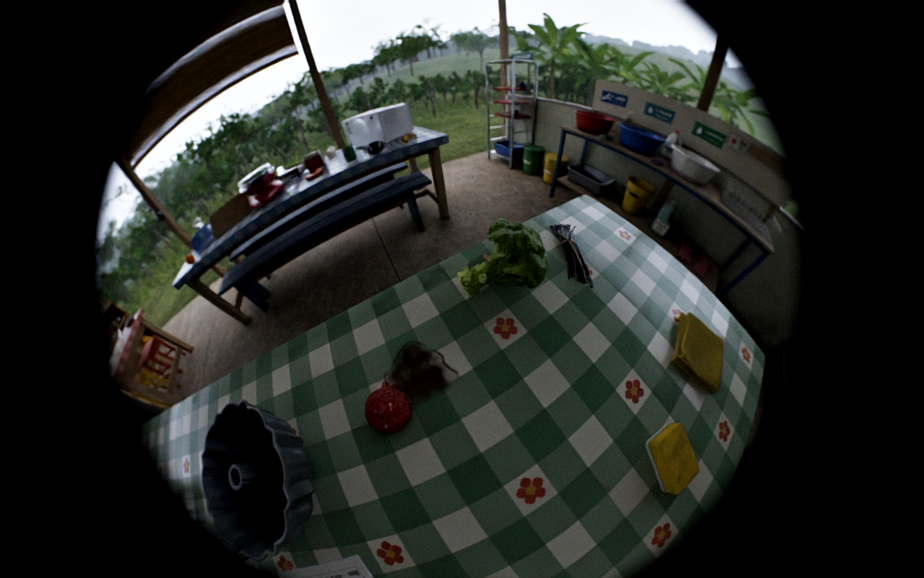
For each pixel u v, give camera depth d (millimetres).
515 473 203
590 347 303
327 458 226
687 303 303
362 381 314
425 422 266
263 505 143
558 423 238
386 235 1765
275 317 1324
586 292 372
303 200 1070
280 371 327
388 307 407
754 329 593
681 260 956
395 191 1378
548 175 1992
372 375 320
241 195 953
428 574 107
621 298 349
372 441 248
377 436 253
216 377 972
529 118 1969
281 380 314
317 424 263
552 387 275
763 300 513
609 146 1082
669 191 1096
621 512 123
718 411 150
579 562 89
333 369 329
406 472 217
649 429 190
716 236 833
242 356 1104
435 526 161
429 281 437
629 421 210
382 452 237
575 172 1550
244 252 1315
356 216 1437
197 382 919
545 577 85
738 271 706
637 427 199
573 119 1580
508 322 358
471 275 367
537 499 172
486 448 233
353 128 1212
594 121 1091
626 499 133
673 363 241
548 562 101
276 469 178
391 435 254
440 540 146
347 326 387
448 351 337
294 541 115
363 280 1459
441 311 388
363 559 117
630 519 110
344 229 1677
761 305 531
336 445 241
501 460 218
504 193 1996
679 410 187
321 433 253
